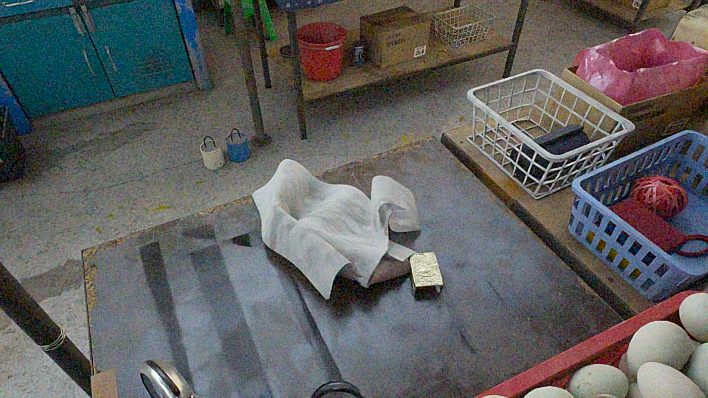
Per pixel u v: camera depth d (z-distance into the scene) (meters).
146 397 0.588
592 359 0.475
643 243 0.632
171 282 0.714
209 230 0.790
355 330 0.651
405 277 0.714
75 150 2.409
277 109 2.654
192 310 0.678
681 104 0.894
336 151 2.371
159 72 2.624
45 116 2.529
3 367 1.564
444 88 2.789
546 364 0.456
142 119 2.602
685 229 0.770
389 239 0.769
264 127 2.530
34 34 2.243
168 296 0.696
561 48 3.130
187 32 2.549
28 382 1.526
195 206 2.101
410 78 2.878
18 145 2.299
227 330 0.654
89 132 2.521
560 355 0.462
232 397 0.586
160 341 0.643
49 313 1.712
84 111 2.605
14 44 2.233
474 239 0.767
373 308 0.676
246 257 0.747
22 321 0.860
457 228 0.785
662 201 0.742
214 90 2.811
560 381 0.480
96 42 2.386
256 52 3.154
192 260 0.744
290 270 0.727
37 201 2.140
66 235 1.987
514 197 0.836
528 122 1.000
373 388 0.592
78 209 2.099
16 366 1.566
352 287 0.702
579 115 0.892
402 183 0.867
